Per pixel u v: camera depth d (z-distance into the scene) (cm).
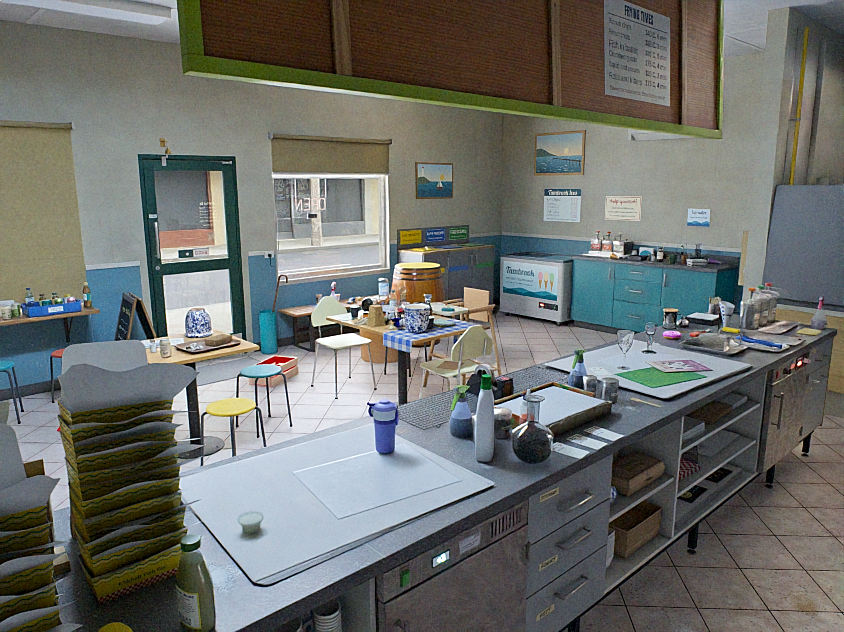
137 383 134.4
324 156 711.6
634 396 274.4
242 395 546.2
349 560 155.3
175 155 602.9
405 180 798.2
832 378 479.3
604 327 771.0
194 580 127.1
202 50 109.3
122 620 133.5
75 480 134.9
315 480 196.2
